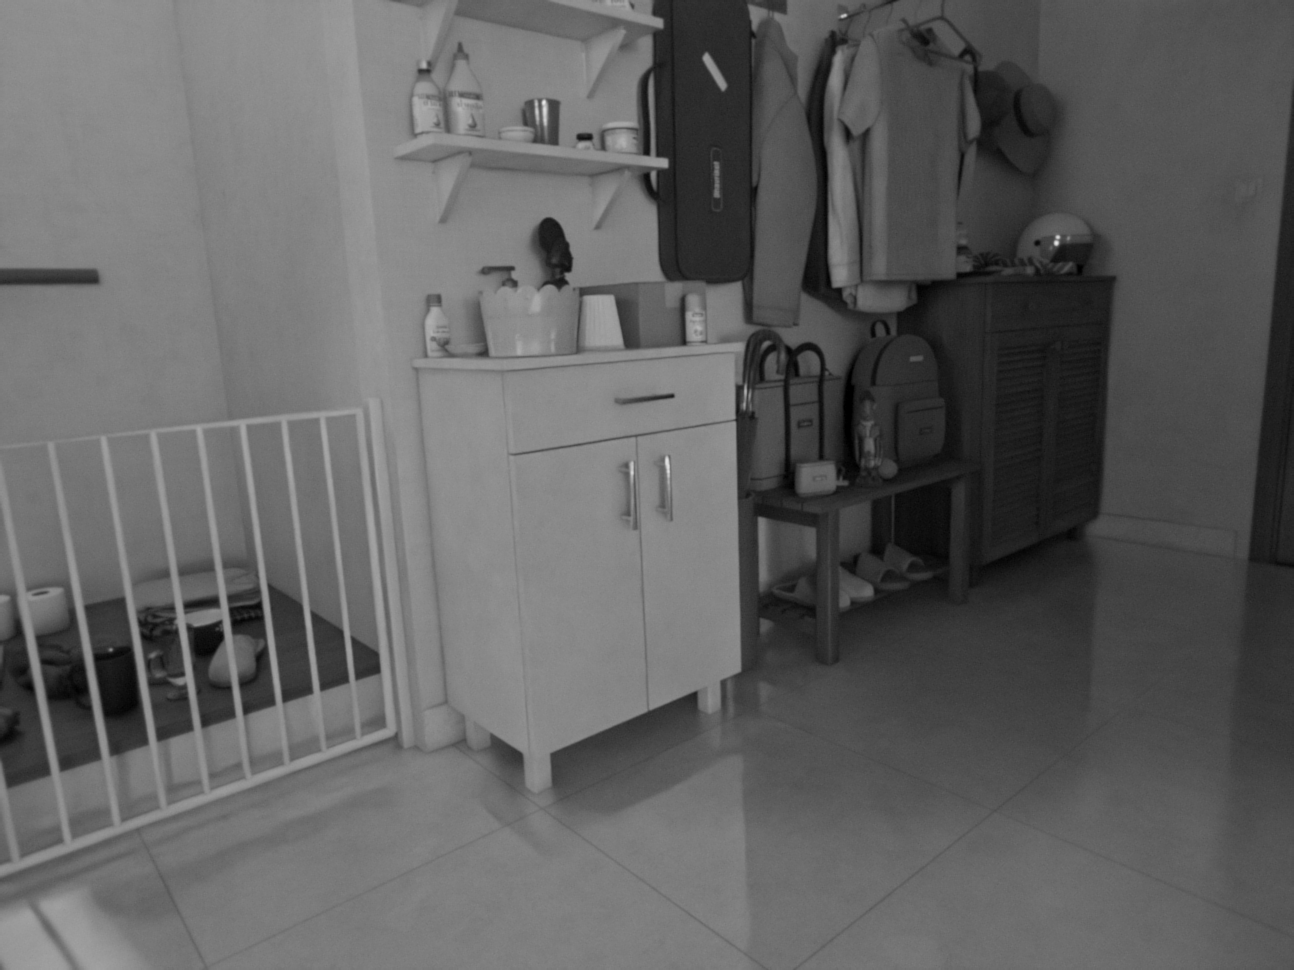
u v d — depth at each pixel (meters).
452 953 1.288
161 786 1.606
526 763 1.722
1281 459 2.889
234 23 2.100
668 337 1.837
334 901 1.417
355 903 1.410
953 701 2.035
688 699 2.106
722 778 1.741
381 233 1.700
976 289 2.640
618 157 1.844
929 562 2.740
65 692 1.844
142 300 2.487
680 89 2.037
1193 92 2.918
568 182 1.970
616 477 1.693
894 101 2.295
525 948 1.292
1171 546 3.178
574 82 1.949
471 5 1.697
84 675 1.851
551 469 1.589
